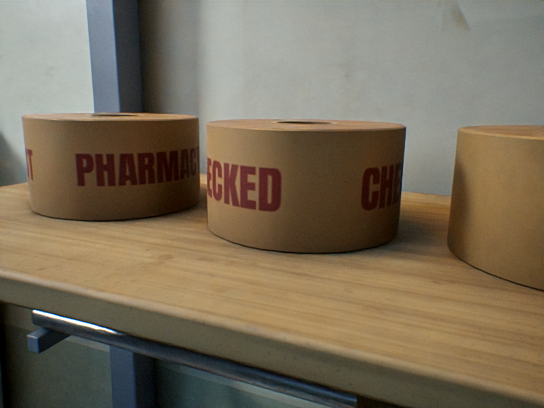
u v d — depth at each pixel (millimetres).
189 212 351
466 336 173
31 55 624
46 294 218
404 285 219
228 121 315
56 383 733
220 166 276
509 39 403
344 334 172
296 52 479
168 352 409
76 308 212
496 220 228
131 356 583
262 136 252
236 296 203
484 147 232
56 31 600
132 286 213
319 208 255
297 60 480
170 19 531
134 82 534
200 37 520
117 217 324
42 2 599
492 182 228
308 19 468
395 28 437
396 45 440
